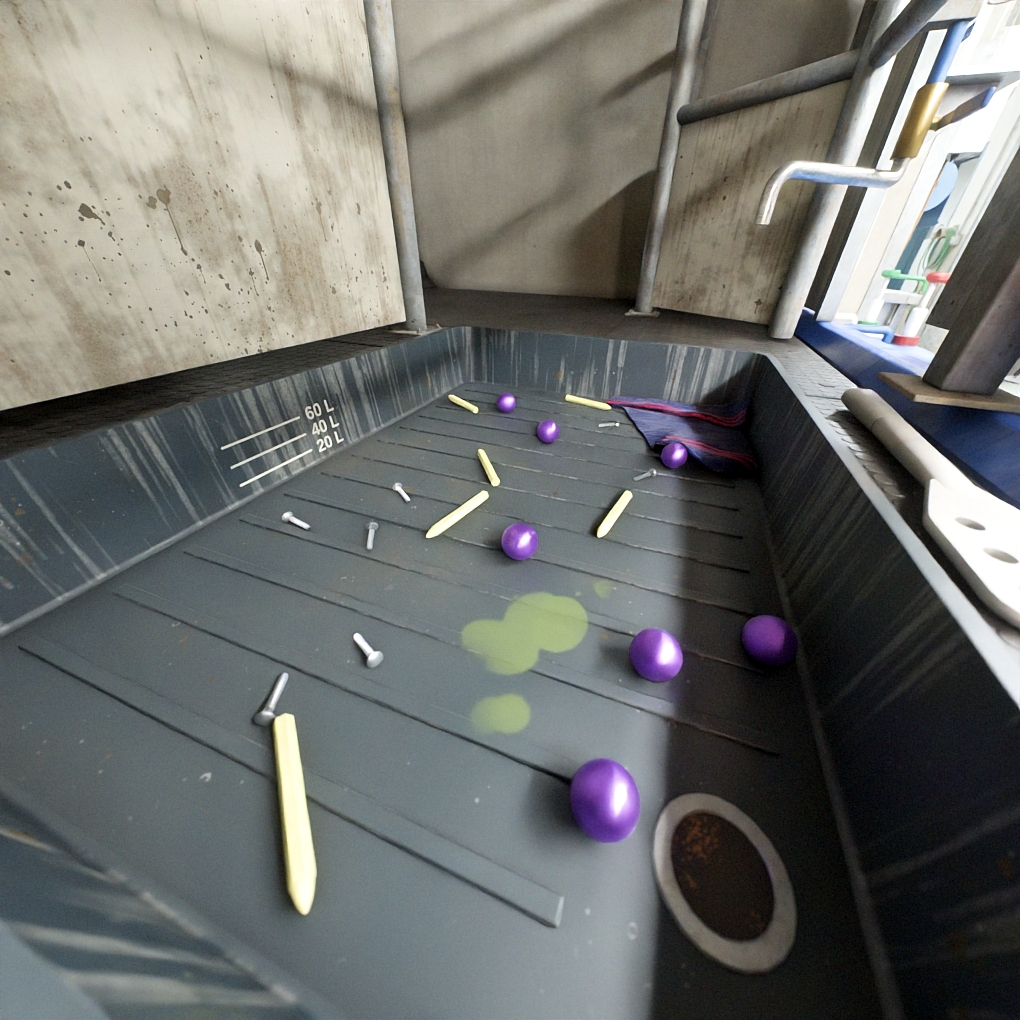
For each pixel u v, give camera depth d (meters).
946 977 0.174
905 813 0.216
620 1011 0.188
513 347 0.999
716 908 0.218
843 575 0.334
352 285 0.750
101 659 0.338
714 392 0.889
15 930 0.113
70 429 0.421
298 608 0.391
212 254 0.522
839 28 1.244
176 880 0.222
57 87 0.374
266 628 0.370
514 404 0.864
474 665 0.343
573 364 0.967
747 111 0.938
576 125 1.577
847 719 0.280
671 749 0.289
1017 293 0.385
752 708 0.316
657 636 0.322
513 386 1.043
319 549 0.468
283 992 0.188
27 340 0.389
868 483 0.350
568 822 0.250
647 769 0.277
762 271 1.000
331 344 0.818
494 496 0.579
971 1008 0.162
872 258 1.483
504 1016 0.186
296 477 0.610
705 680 0.336
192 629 0.366
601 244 1.754
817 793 0.267
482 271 1.985
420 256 2.052
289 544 0.474
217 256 0.528
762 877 0.230
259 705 0.308
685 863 0.234
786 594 0.421
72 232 0.402
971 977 0.165
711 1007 0.190
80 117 0.391
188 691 0.316
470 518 0.530
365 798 0.255
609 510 0.555
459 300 1.588
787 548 0.455
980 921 0.168
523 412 0.884
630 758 0.283
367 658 0.346
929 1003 0.178
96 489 0.404
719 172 1.028
